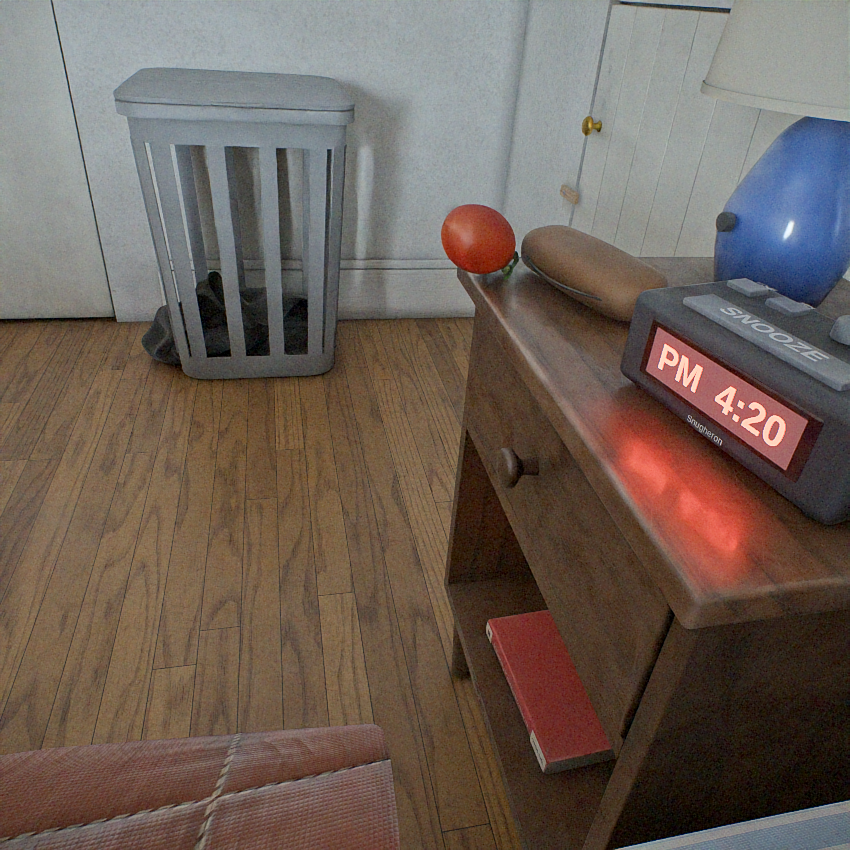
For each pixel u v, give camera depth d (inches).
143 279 68.07
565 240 22.82
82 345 65.09
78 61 56.99
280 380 62.07
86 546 42.76
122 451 51.36
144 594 39.81
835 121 20.34
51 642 36.57
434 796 31.02
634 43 44.41
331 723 33.71
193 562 42.24
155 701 34.06
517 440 22.05
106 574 40.91
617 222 47.90
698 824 17.76
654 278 20.43
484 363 25.22
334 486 49.57
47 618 37.88
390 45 61.04
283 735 7.86
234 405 57.93
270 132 49.90
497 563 33.59
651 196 43.39
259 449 52.80
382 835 5.71
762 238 21.38
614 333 20.46
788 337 14.14
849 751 17.15
